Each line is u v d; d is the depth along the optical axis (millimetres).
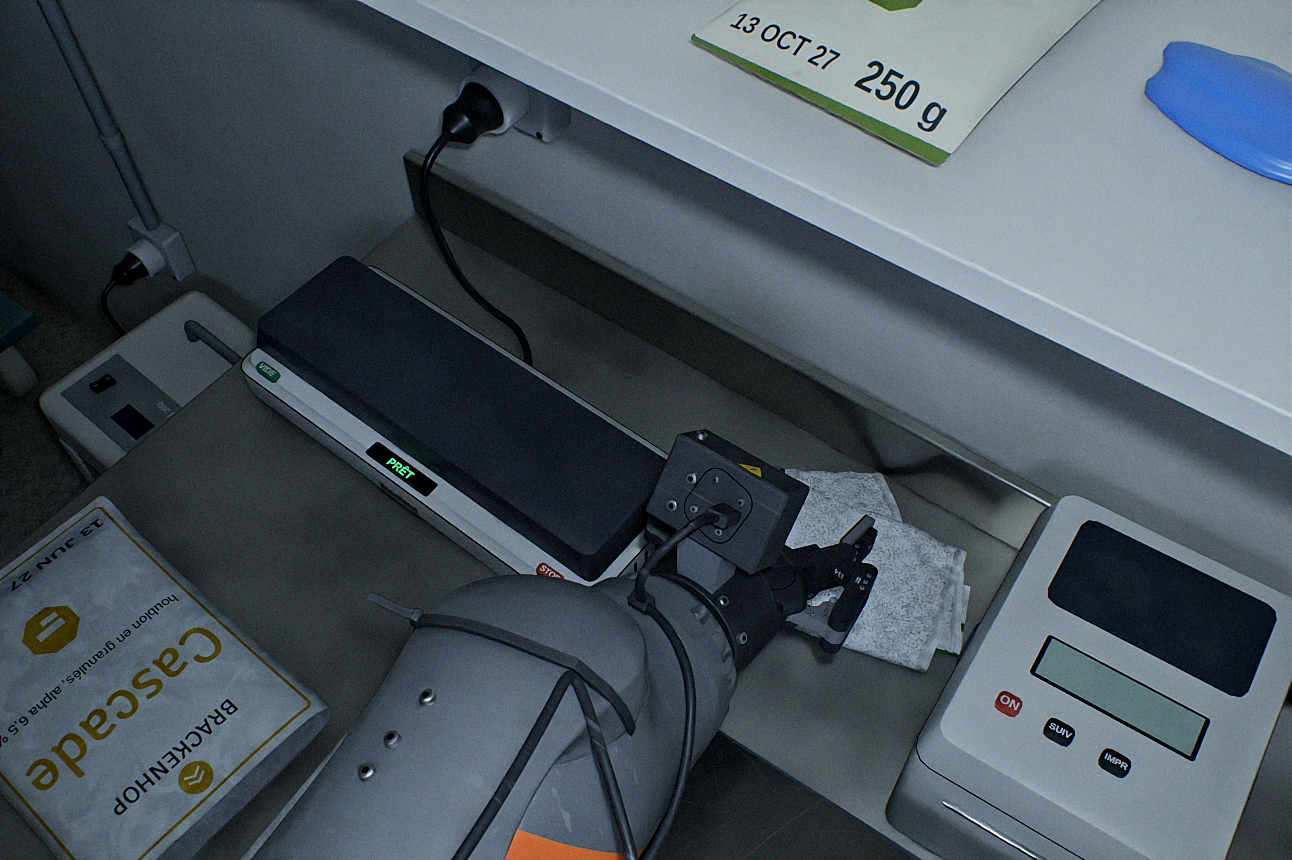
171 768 789
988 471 880
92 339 2207
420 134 1084
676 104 495
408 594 903
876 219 455
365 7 1004
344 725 844
